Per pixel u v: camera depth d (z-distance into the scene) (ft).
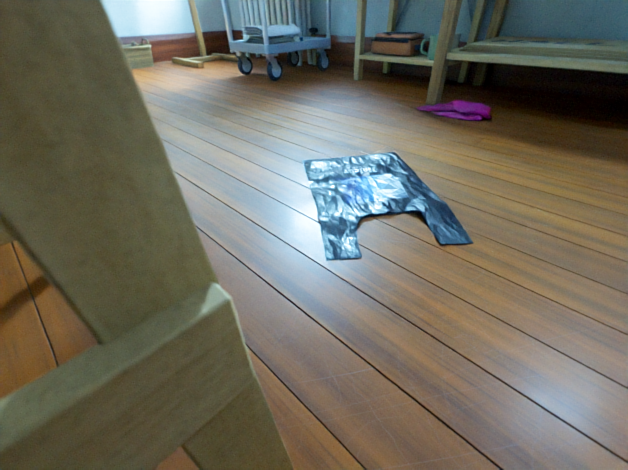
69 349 1.198
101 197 0.287
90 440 0.315
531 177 2.291
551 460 0.881
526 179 2.267
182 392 0.387
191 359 0.373
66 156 0.260
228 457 0.536
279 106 4.049
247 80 5.544
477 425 0.955
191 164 2.590
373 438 0.931
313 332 1.238
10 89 0.227
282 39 5.404
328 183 2.243
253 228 1.824
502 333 1.217
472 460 0.884
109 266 0.309
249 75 5.939
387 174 2.344
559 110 3.664
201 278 0.390
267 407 0.575
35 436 0.270
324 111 3.814
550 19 4.128
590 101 3.950
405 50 4.729
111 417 0.322
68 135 0.257
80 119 0.260
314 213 1.944
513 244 1.661
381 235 1.747
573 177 2.277
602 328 1.230
